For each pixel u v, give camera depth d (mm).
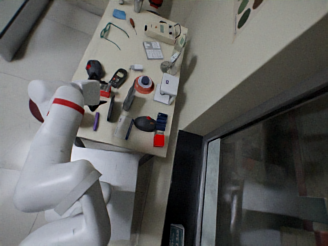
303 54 432
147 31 1166
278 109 589
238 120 760
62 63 1725
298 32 391
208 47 967
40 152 350
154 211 1122
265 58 474
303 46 413
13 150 1359
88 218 313
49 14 1861
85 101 632
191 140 1026
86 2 1951
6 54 1506
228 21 792
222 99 671
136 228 1449
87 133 860
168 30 1208
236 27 694
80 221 329
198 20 1388
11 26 1486
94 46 1039
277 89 565
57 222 337
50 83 497
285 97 552
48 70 1656
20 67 1584
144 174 1621
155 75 1113
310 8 379
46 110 477
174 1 1784
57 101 413
